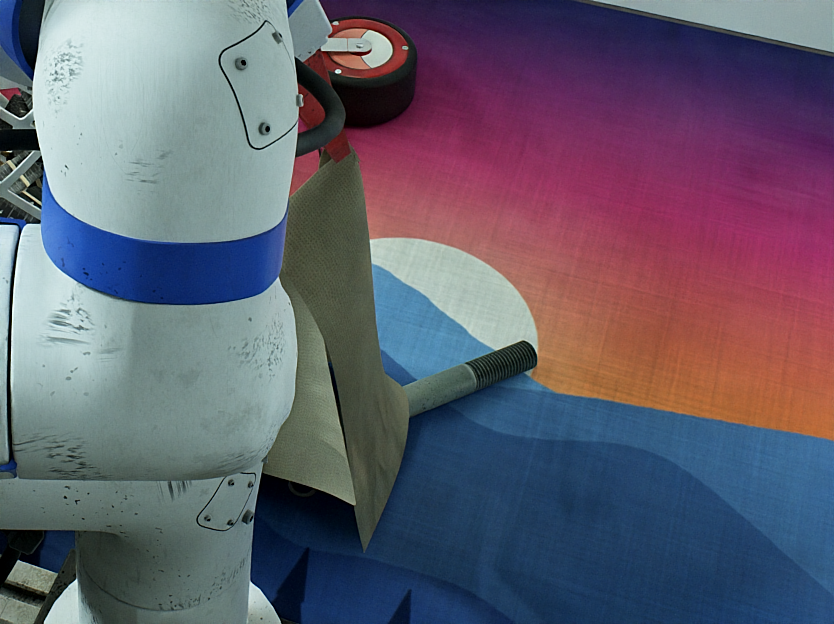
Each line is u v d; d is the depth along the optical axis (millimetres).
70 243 501
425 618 1004
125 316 501
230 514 725
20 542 754
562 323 1177
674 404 1123
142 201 485
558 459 1090
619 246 1232
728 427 1108
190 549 728
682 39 1411
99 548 758
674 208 1261
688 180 1284
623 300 1192
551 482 1076
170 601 752
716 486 1073
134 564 743
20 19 600
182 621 763
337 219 896
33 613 961
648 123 1332
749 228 1245
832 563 1030
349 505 1064
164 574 740
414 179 1286
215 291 496
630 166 1295
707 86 1365
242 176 486
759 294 1196
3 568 755
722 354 1155
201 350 505
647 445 1098
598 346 1161
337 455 928
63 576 972
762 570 1027
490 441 1101
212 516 719
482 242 1236
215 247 490
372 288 951
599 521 1054
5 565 755
